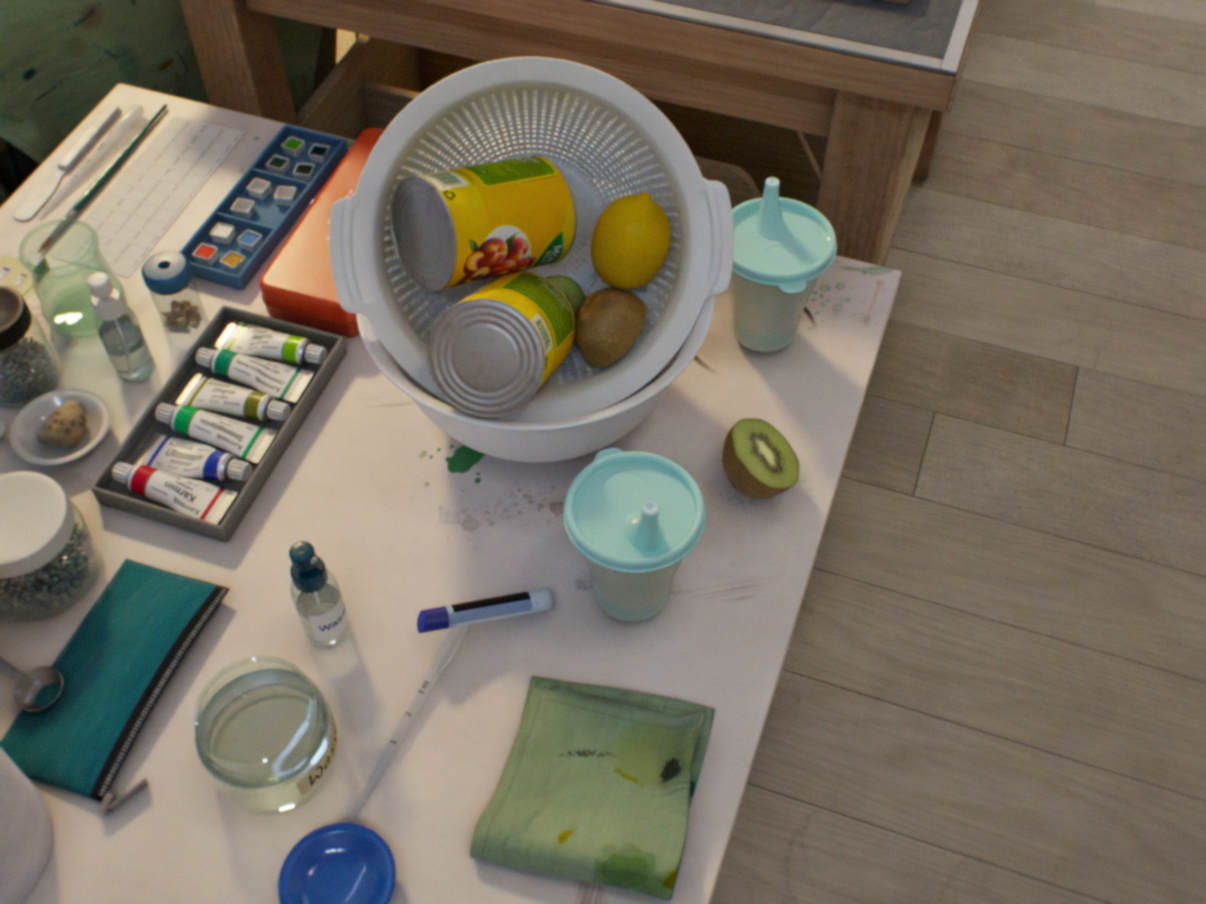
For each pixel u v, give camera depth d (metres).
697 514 0.781
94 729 0.793
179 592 0.856
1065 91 2.392
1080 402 1.932
